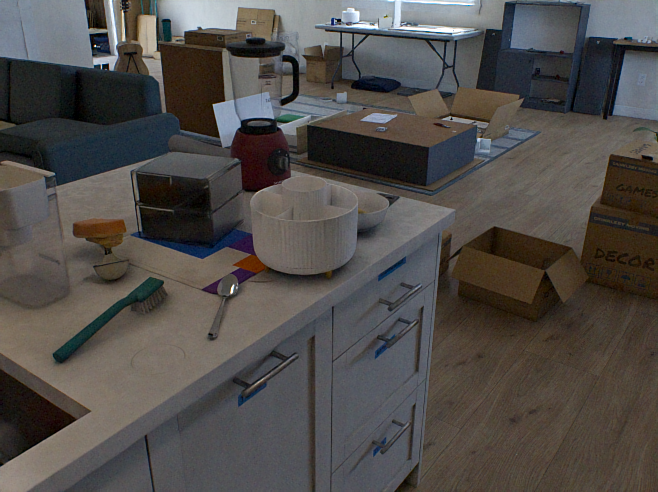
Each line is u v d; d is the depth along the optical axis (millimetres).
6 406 1048
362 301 1341
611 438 2152
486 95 5972
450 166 4707
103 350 997
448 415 2253
